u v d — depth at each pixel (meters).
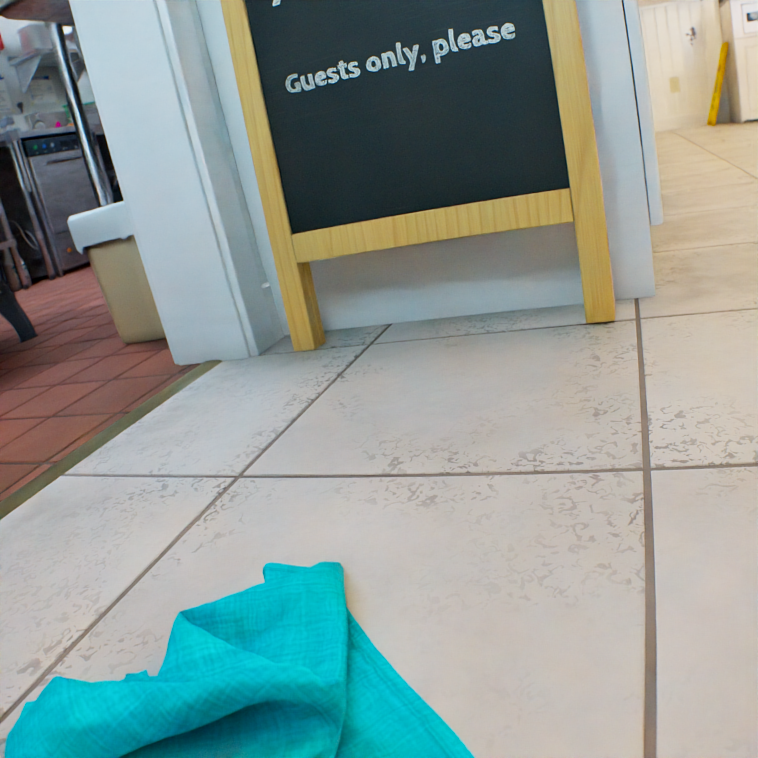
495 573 0.438
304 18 0.870
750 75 4.143
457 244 1.005
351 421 0.740
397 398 0.777
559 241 0.952
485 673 0.355
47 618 0.486
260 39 0.902
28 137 3.557
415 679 0.362
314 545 0.517
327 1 0.852
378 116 0.883
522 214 0.856
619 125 0.860
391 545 0.496
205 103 0.977
